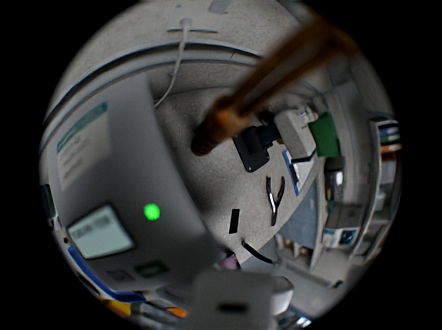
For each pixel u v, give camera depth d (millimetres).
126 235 54
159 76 149
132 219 61
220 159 268
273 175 341
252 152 282
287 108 444
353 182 544
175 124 230
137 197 65
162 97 202
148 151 72
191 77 200
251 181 301
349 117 443
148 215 66
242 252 270
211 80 242
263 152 319
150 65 116
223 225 255
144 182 69
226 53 161
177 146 227
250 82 51
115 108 59
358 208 443
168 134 223
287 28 57
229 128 94
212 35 84
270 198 314
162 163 76
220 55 164
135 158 67
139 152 69
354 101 316
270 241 1498
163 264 63
